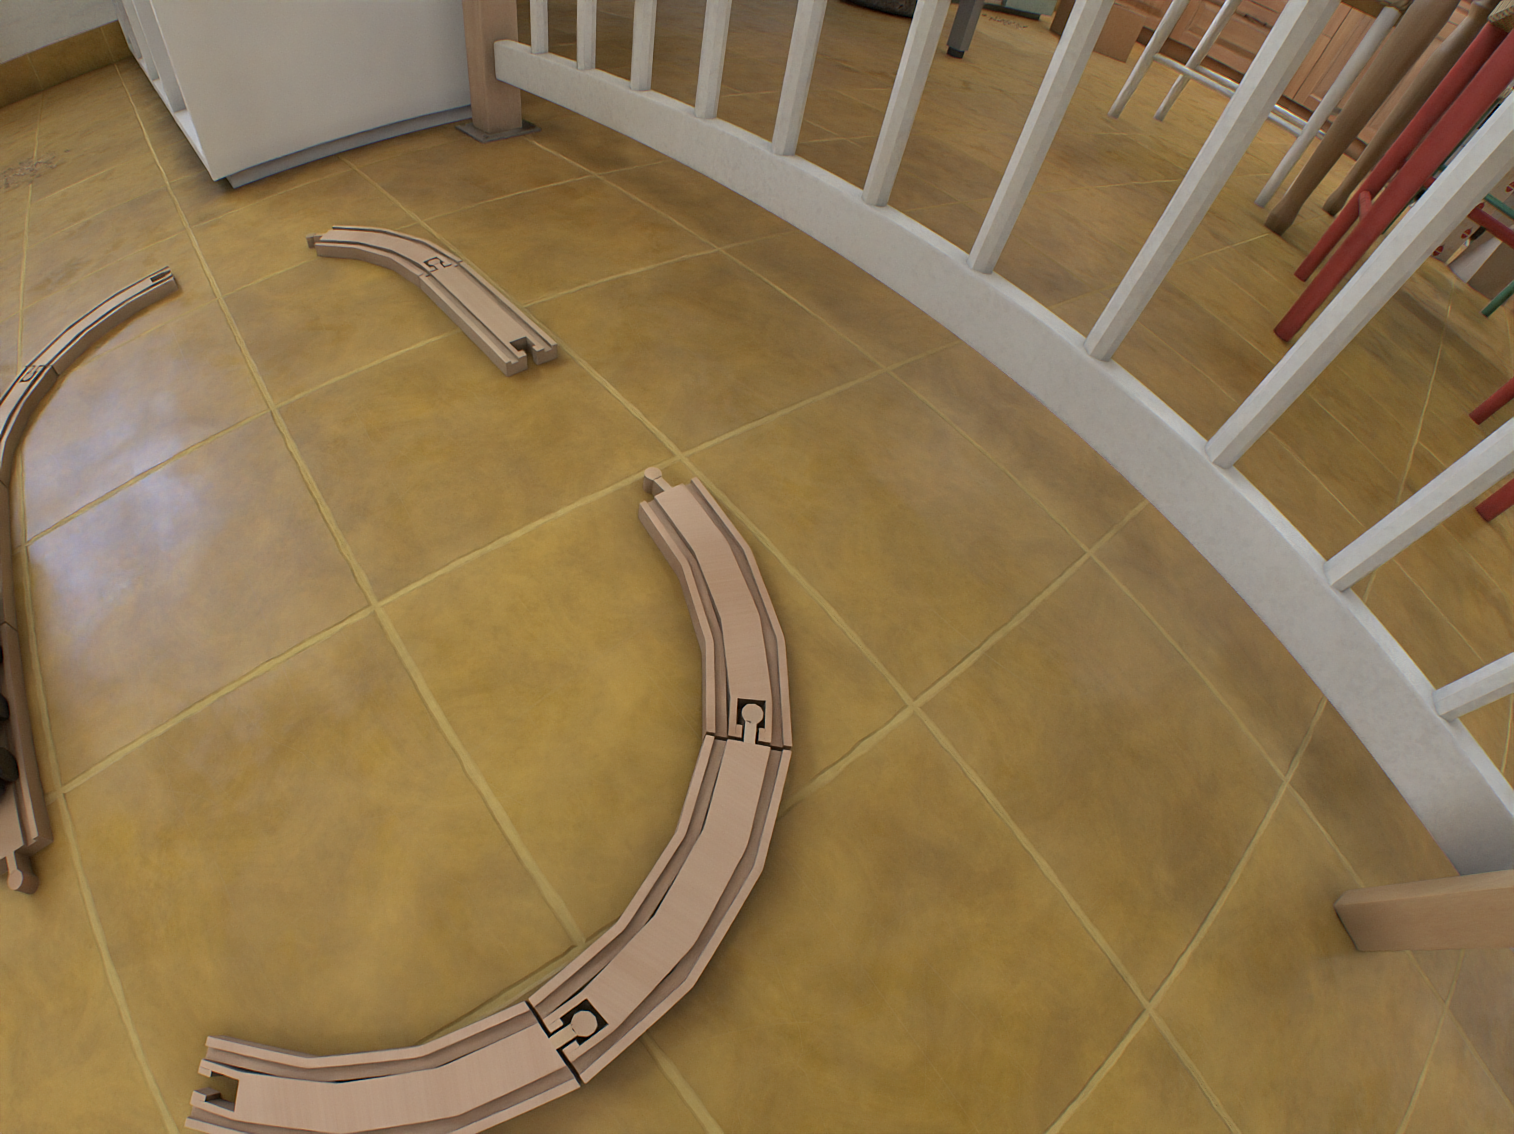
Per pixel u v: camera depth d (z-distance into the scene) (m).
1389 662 0.210
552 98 0.533
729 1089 0.235
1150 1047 0.236
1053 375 0.315
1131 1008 0.245
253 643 0.321
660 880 0.266
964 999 0.251
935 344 0.467
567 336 0.443
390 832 0.280
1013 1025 0.245
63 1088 0.214
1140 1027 0.241
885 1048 0.242
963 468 0.399
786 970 0.258
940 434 0.414
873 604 0.344
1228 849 0.281
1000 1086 0.233
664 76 0.800
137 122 0.782
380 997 0.247
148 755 0.290
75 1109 0.211
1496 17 0.315
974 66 1.096
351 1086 0.220
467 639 0.326
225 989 0.243
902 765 0.302
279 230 0.535
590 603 0.338
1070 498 0.394
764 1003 0.252
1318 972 0.246
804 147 0.667
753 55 0.911
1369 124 1.719
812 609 0.341
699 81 0.394
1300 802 0.293
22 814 0.262
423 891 0.269
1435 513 0.172
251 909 0.260
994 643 0.336
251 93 0.515
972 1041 0.242
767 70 0.859
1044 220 0.635
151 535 0.353
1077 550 0.372
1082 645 0.338
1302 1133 0.208
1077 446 0.422
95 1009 0.232
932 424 0.418
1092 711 0.318
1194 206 0.203
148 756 0.290
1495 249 0.968
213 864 0.268
